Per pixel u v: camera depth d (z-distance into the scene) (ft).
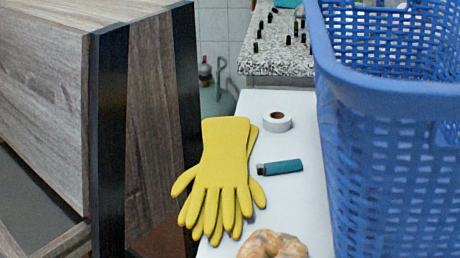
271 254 1.701
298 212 1.979
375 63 2.684
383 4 4.238
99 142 2.351
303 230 1.874
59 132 2.551
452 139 2.279
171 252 5.817
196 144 3.035
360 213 1.396
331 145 1.649
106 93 2.303
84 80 2.282
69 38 2.289
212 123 2.614
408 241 1.414
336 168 1.452
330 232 1.851
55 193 3.126
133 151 2.576
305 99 2.969
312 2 1.824
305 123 2.684
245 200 1.971
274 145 2.483
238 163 2.228
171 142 2.824
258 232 1.752
